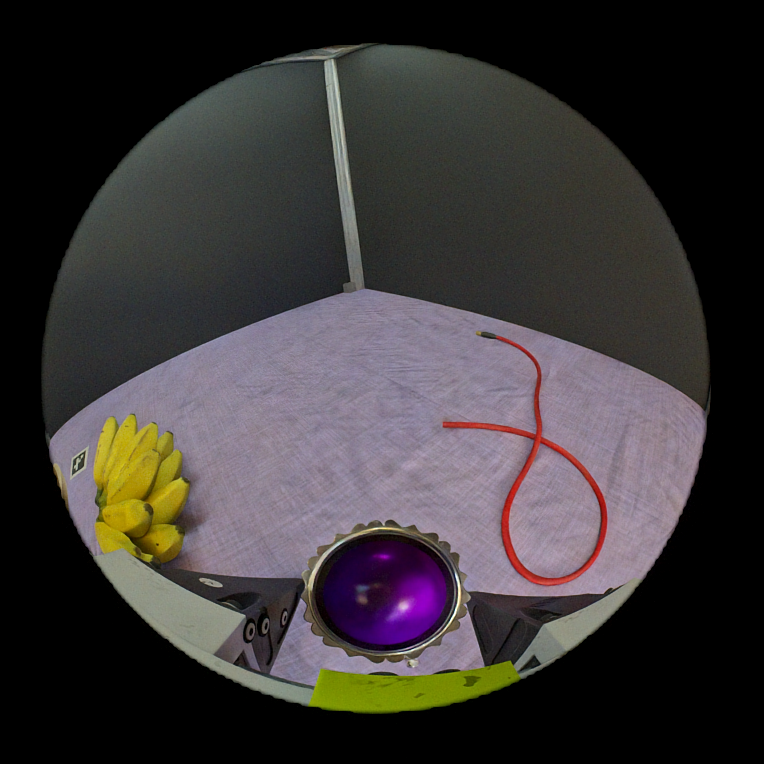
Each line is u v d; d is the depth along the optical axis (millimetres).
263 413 385
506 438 296
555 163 323
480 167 442
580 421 295
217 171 513
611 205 284
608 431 269
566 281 426
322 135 631
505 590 158
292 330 648
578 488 219
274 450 320
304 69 447
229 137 480
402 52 314
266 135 539
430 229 612
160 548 167
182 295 589
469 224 531
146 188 405
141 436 240
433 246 629
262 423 366
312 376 457
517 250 477
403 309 683
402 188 611
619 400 310
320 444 323
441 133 453
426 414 349
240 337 661
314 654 129
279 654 125
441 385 397
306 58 385
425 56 297
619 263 326
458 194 513
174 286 567
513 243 477
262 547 213
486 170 436
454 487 253
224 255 623
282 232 696
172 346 613
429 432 321
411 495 252
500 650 53
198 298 620
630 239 286
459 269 604
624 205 260
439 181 528
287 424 360
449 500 241
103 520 165
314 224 743
